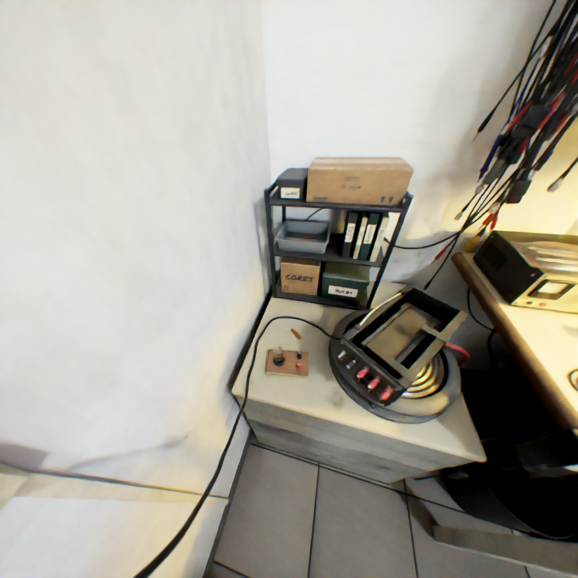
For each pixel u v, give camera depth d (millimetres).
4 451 162
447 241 669
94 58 180
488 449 736
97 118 189
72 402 204
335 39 448
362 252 552
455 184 565
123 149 215
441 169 551
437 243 666
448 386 432
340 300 704
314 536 708
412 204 623
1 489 142
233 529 727
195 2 276
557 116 336
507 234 528
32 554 190
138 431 291
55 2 153
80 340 202
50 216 168
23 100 145
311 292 718
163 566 404
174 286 317
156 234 271
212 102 339
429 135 512
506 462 366
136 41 211
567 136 457
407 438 420
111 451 254
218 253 428
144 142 236
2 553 170
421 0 391
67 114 168
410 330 454
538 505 631
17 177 147
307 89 512
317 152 596
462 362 491
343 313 675
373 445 517
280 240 589
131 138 221
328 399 479
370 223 495
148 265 266
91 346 213
